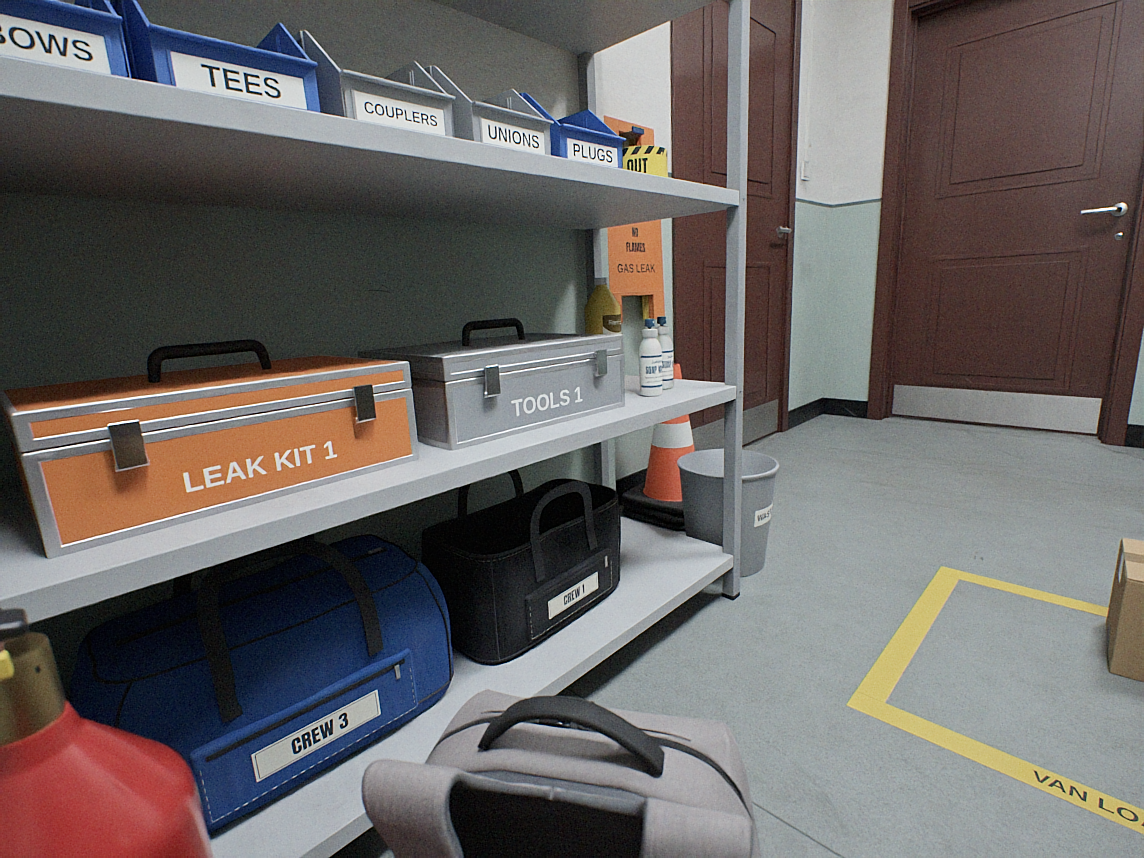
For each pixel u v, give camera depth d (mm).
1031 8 2491
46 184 711
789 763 921
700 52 2107
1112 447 2469
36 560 533
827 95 2920
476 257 1300
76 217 808
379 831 354
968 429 2875
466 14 1207
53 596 486
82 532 549
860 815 824
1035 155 2572
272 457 669
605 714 399
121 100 478
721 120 2249
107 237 835
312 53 673
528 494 1291
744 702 1062
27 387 707
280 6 958
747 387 2670
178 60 536
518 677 978
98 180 705
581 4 1173
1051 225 2584
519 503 1278
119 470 557
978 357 2868
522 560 1006
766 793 868
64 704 276
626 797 375
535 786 360
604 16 1229
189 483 610
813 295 3093
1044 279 2633
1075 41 2412
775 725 1002
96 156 601
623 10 1206
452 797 384
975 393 2909
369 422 753
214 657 685
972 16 2634
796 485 2196
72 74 455
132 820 271
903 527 1777
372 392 736
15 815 248
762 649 1214
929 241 2923
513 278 1384
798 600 1396
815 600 1392
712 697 1079
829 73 2907
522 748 410
